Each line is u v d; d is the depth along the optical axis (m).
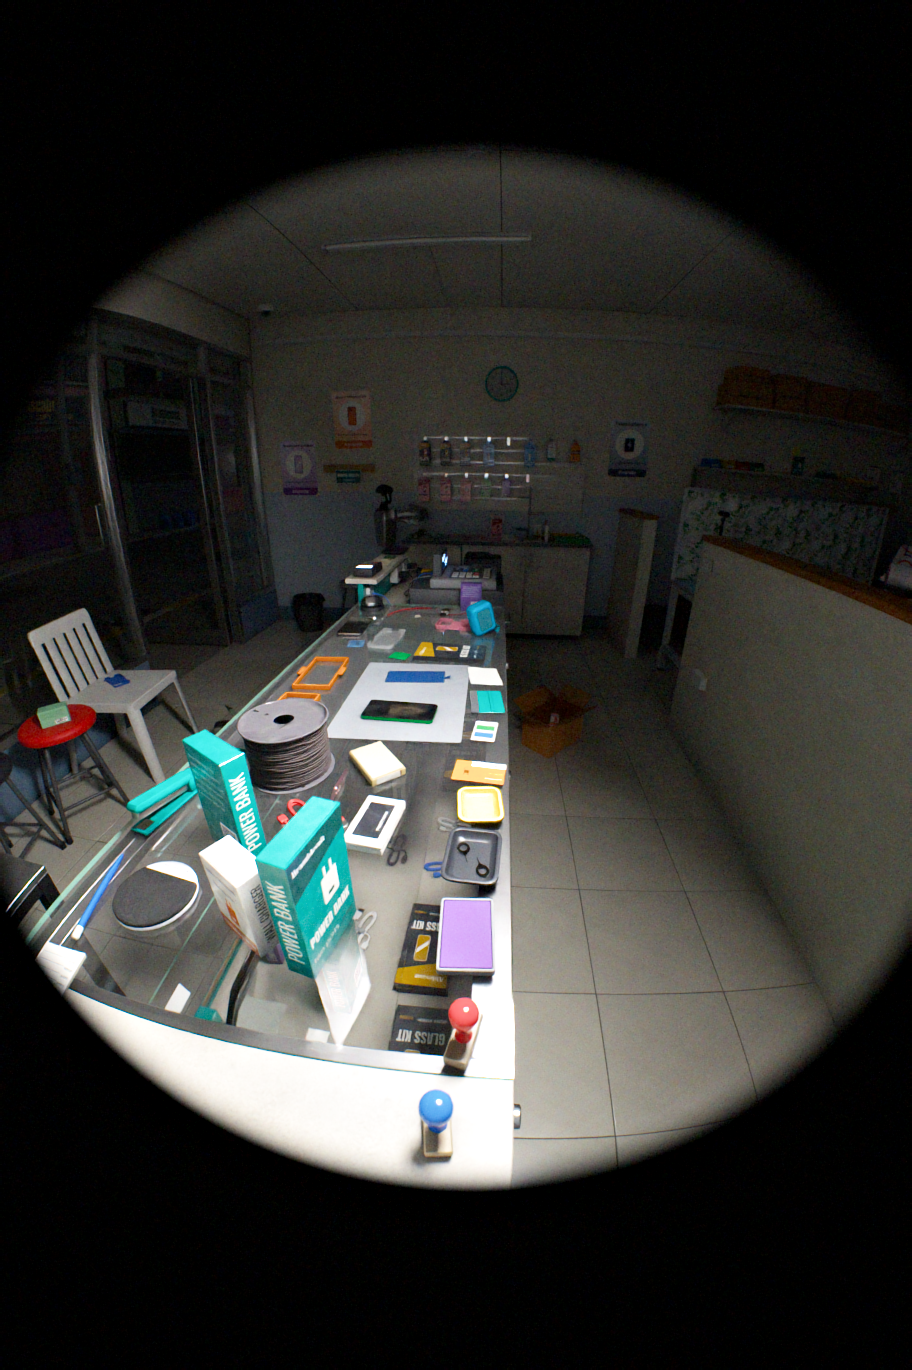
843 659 1.296
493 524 3.745
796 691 1.531
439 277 2.842
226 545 3.605
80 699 2.006
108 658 2.314
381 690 1.019
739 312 3.089
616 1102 0.992
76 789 2.048
